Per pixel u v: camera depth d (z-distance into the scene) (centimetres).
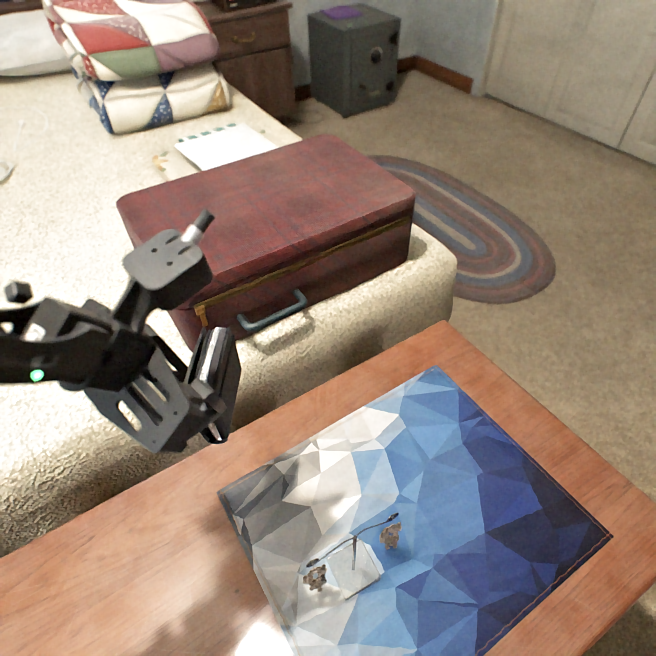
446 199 212.2
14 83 157.7
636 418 134.5
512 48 261.7
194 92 133.7
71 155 123.5
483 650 52.8
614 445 128.6
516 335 156.7
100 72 119.8
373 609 55.5
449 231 195.6
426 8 295.8
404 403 74.8
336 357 89.2
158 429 32.4
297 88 285.0
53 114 141.6
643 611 102.6
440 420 72.6
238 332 77.8
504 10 256.9
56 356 28.1
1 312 29.6
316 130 263.6
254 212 78.8
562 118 253.4
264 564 59.0
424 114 274.8
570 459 68.0
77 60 123.7
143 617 55.6
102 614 56.0
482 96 290.3
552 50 244.4
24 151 126.2
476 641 53.3
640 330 157.1
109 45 119.7
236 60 216.5
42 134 132.8
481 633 53.8
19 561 60.2
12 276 91.7
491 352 151.6
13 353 25.9
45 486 67.9
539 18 243.0
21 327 30.9
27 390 73.1
